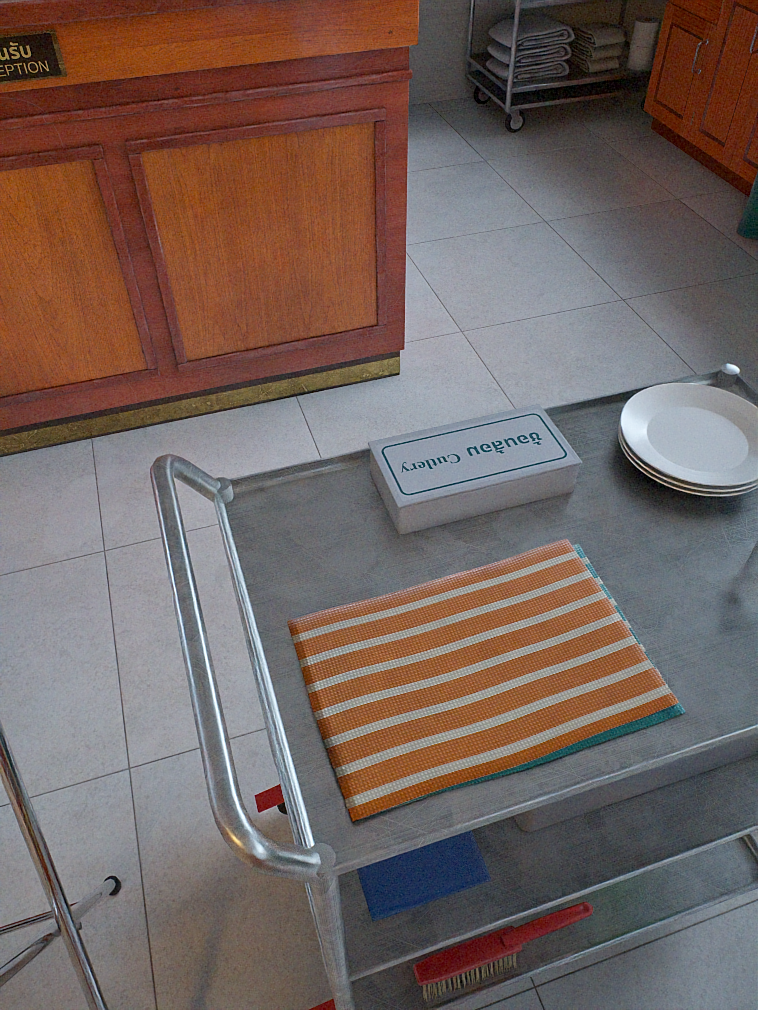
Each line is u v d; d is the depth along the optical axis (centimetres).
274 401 238.3
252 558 89.5
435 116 389.8
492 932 118.9
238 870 145.1
